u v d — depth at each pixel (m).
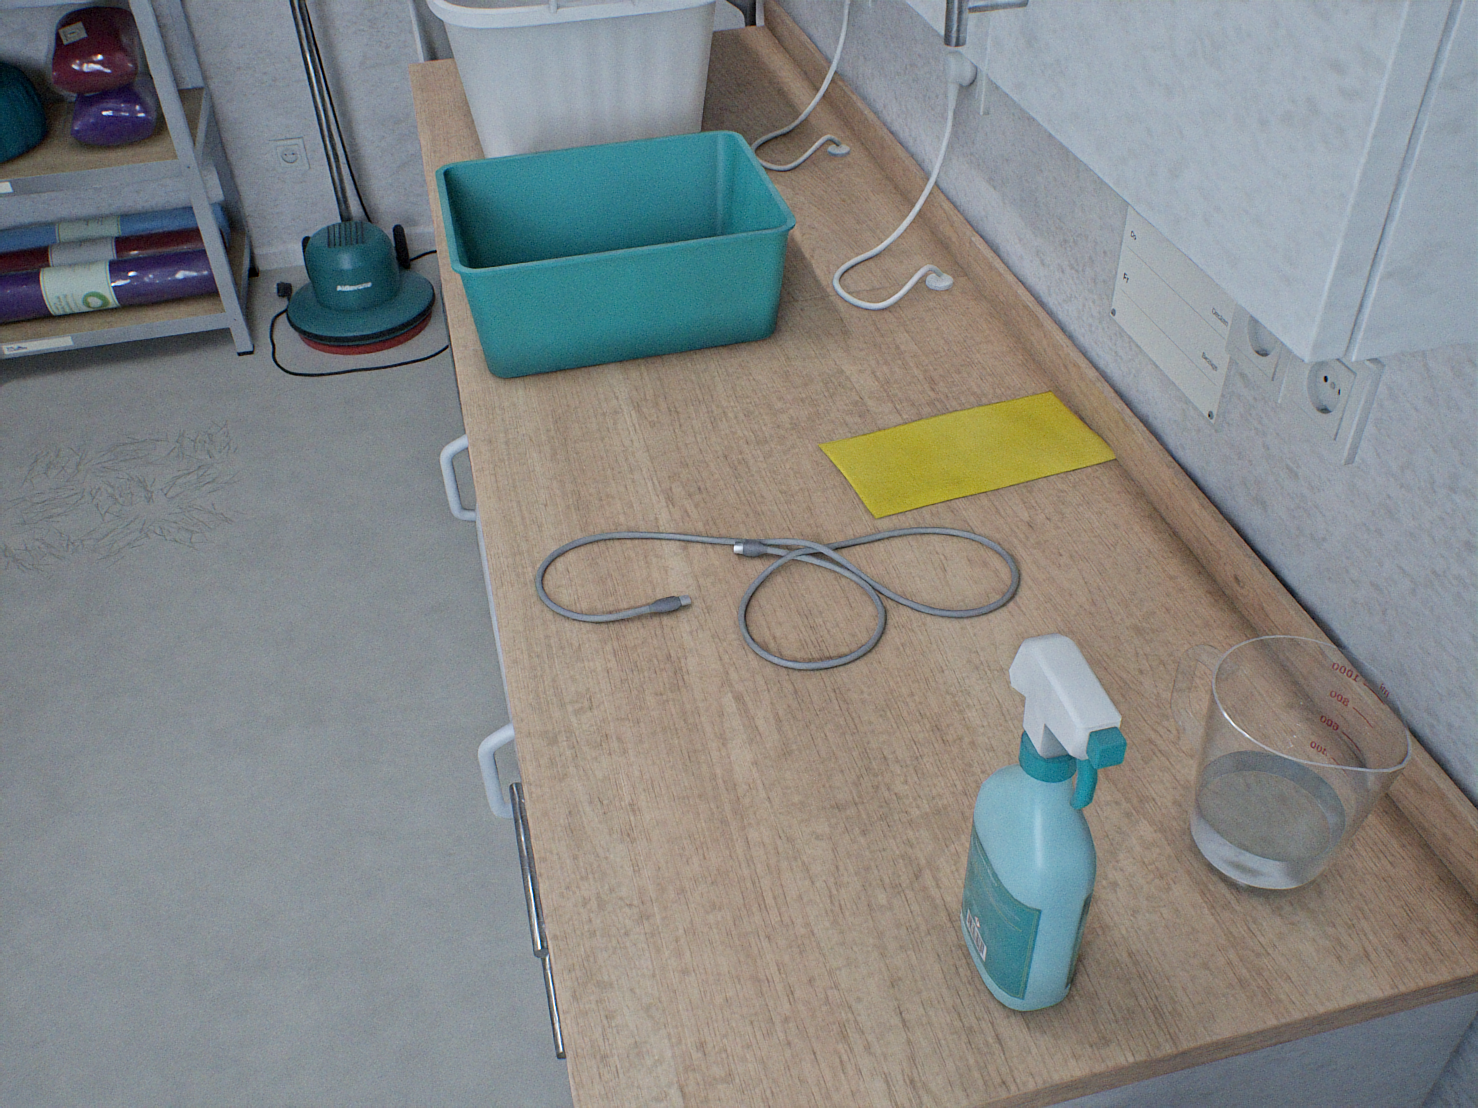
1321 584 1.046
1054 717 0.698
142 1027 1.846
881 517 1.232
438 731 2.263
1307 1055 0.904
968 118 1.567
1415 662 0.951
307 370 3.177
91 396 3.111
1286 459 1.062
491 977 1.894
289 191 3.483
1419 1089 0.991
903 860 0.932
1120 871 0.920
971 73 1.494
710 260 1.388
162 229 3.319
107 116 2.924
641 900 0.912
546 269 1.347
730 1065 0.817
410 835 2.093
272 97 3.329
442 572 2.587
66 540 2.693
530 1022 1.838
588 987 0.861
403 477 2.832
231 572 2.602
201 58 3.233
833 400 1.385
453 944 1.937
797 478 1.282
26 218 3.362
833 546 1.192
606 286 1.379
